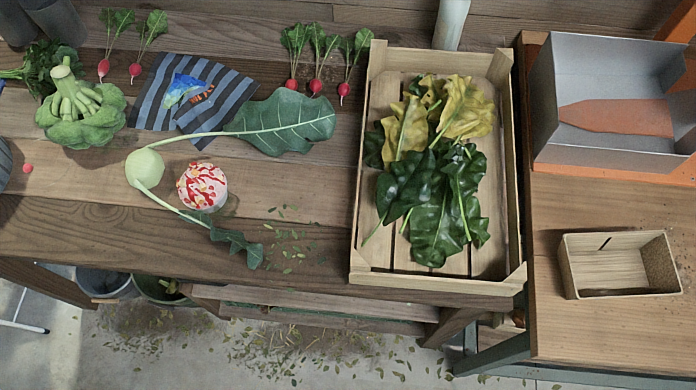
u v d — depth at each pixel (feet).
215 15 3.880
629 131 3.178
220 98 3.510
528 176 3.225
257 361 5.473
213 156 3.352
